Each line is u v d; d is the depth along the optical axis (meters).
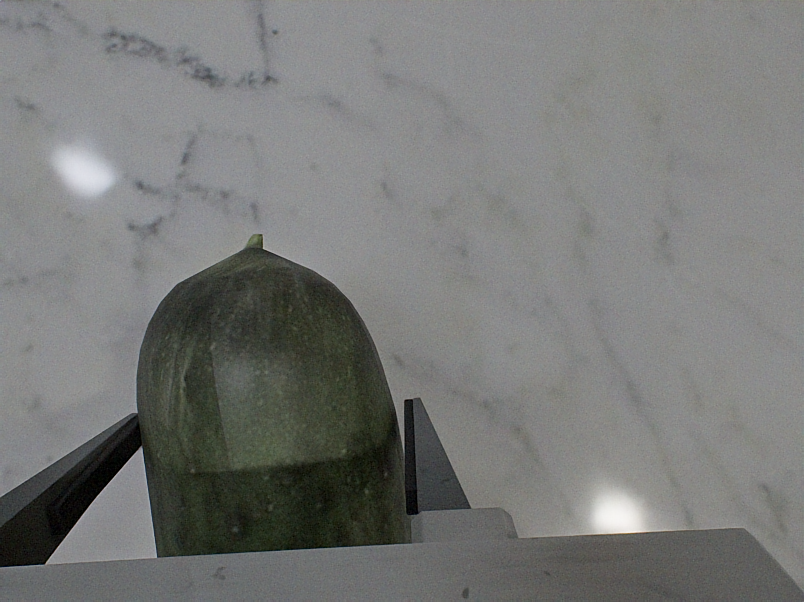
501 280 0.213
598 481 0.196
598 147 0.231
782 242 0.226
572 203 0.224
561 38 0.244
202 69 0.226
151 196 0.210
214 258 0.206
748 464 0.202
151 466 0.099
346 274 0.208
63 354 0.193
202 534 0.092
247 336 0.093
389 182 0.220
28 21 0.226
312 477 0.093
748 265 0.222
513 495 0.192
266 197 0.214
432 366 0.202
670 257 0.221
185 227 0.208
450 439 0.196
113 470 0.104
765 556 0.051
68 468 0.095
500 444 0.197
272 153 0.219
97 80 0.221
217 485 0.091
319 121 0.224
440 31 0.240
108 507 0.182
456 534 0.069
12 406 0.187
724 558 0.051
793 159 0.237
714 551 0.051
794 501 0.200
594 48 0.244
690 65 0.246
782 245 0.226
